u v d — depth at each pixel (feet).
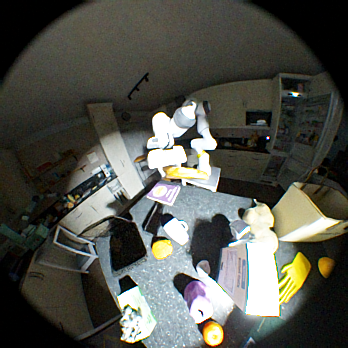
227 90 2.283
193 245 0.738
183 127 0.860
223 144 4.767
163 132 0.908
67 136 2.032
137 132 6.760
